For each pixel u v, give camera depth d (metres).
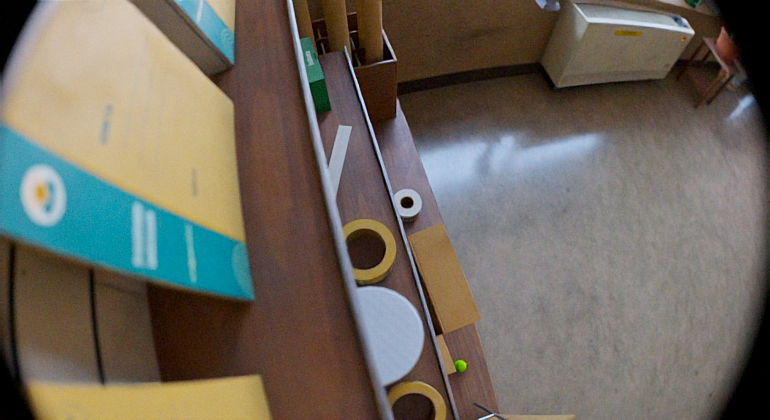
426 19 1.412
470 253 1.560
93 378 0.197
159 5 0.299
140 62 0.239
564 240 1.561
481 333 1.434
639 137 1.763
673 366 1.274
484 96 1.862
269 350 0.309
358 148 0.771
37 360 0.140
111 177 0.188
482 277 1.520
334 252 0.341
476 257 1.552
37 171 0.125
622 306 1.426
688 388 1.208
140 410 0.155
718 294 1.376
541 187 1.660
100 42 0.187
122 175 0.200
